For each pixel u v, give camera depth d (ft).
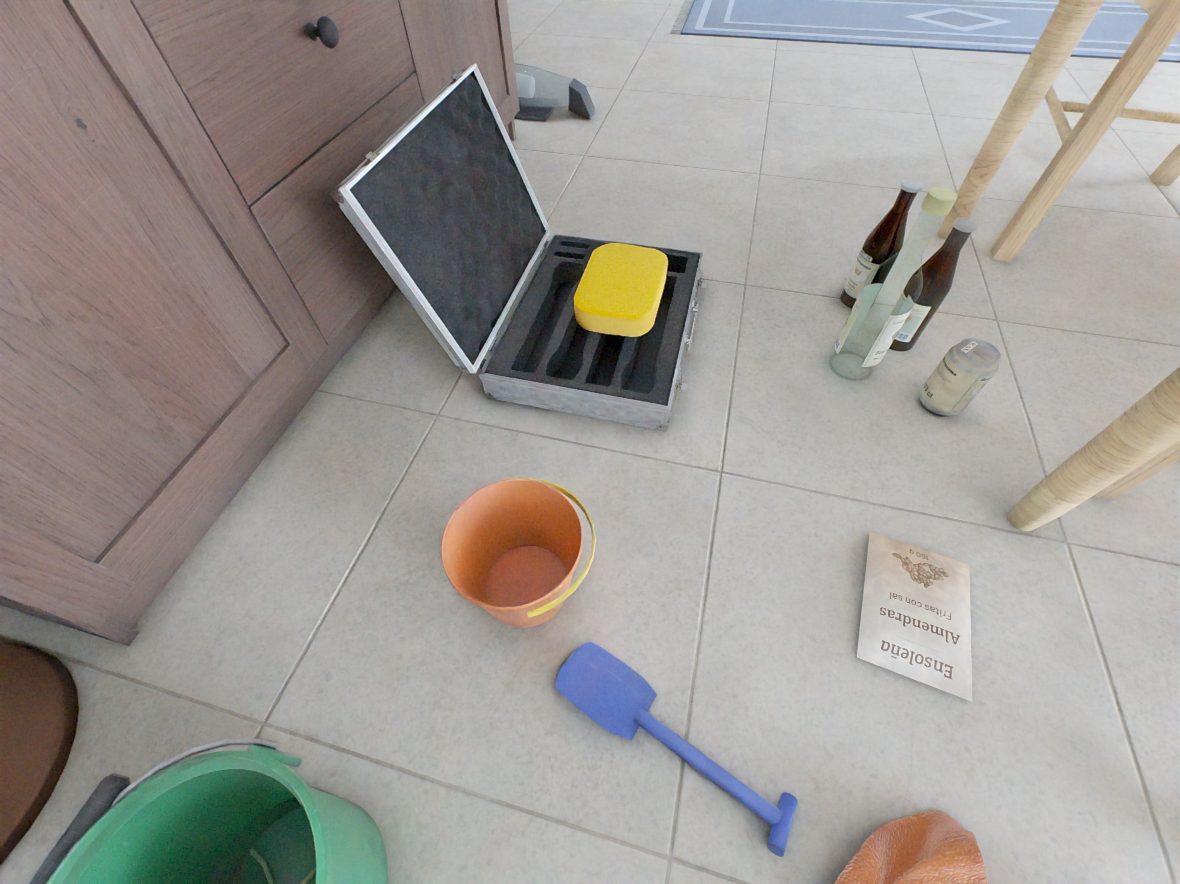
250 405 2.305
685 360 2.937
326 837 1.167
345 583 2.179
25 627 2.092
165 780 1.253
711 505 2.372
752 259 3.504
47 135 1.470
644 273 2.861
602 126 4.790
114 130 1.625
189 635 2.061
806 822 1.667
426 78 3.097
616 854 1.628
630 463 2.520
